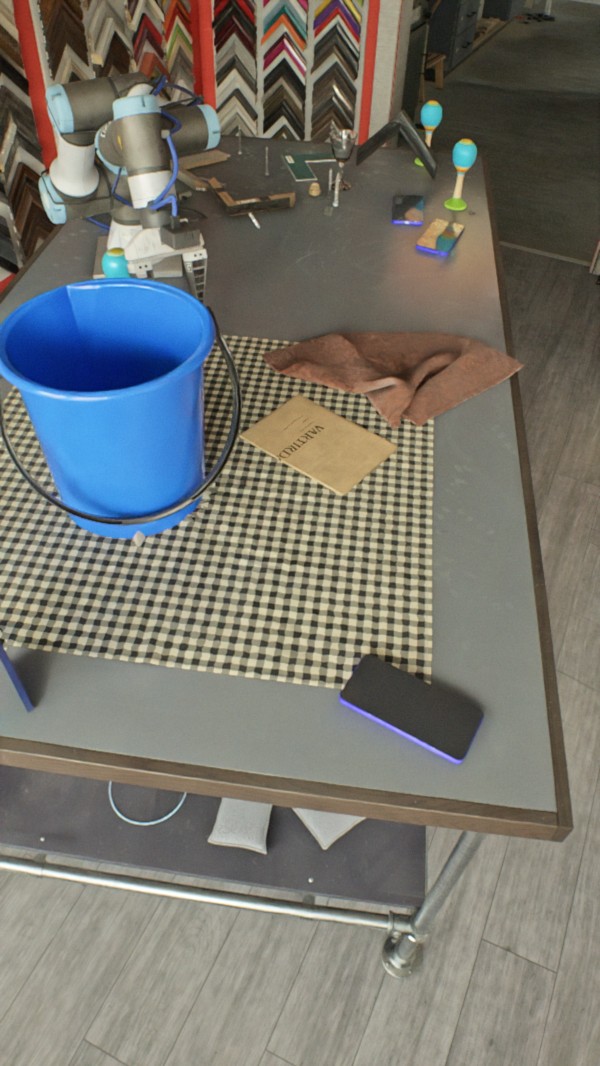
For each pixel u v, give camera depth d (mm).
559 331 3026
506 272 3363
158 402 859
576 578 2113
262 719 837
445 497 1094
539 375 2803
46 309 953
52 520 1039
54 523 1035
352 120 3366
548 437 2548
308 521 1051
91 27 2743
